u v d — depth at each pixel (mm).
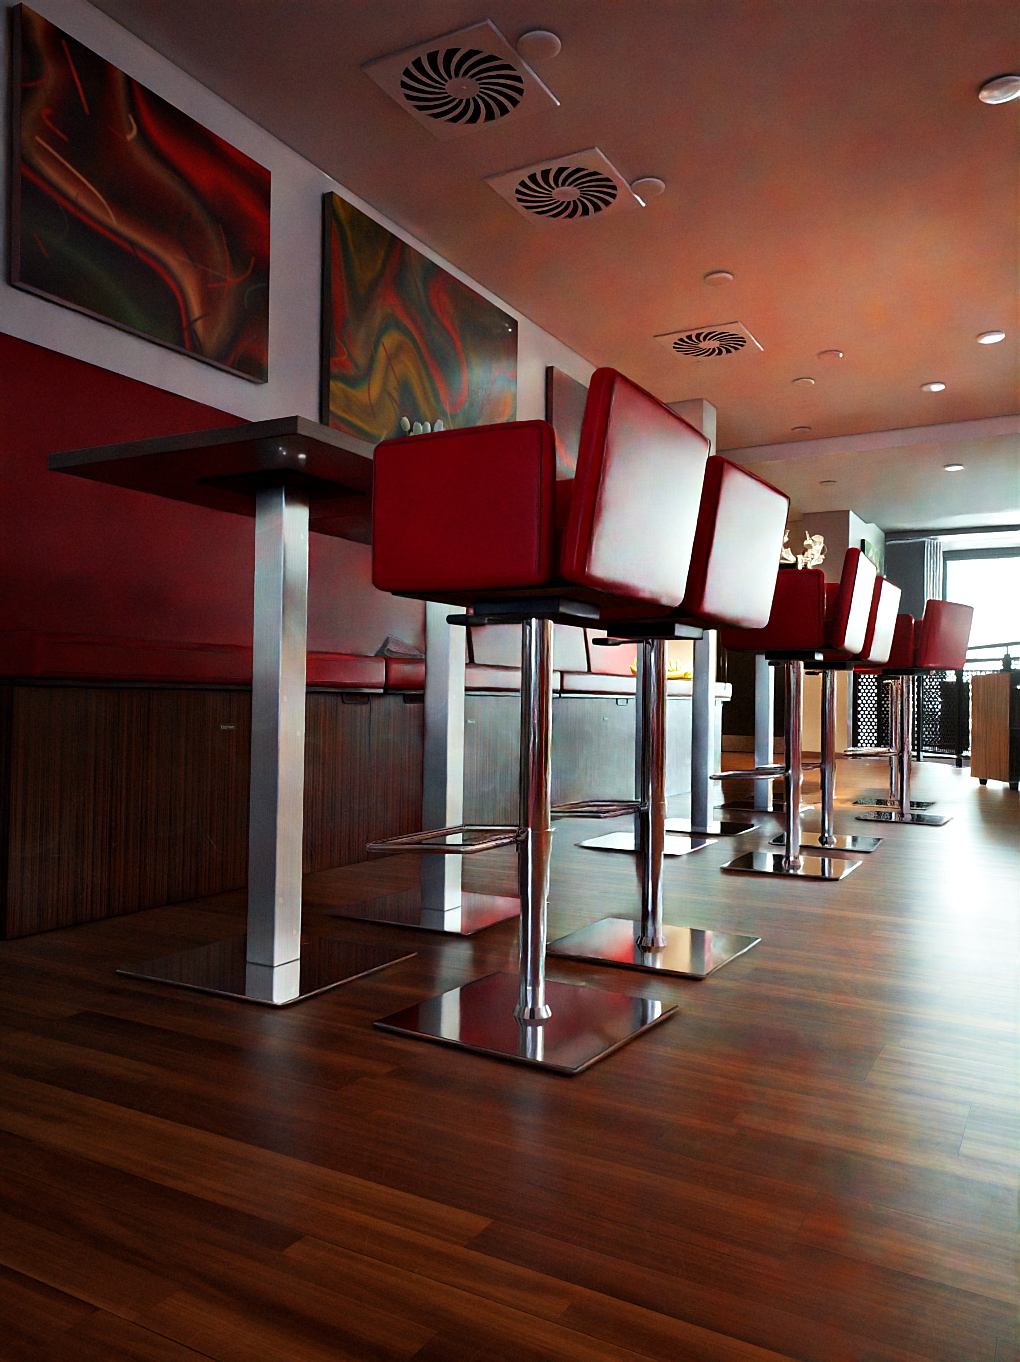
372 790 3527
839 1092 1499
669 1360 888
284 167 4035
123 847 2609
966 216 4551
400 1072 1546
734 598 2208
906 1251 1071
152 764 2688
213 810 2878
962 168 4150
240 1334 915
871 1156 1291
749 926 2592
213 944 2274
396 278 4604
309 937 2351
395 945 2332
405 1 3209
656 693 2324
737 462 8686
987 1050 1697
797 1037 1740
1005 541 13026
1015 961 2293
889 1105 1455
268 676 2116
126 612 3126
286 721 2115
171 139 3470
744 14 3246
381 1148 1287
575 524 1524
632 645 6727
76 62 3147
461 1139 1316
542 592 1668
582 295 5469
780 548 2413
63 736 2453
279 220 4010
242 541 3615
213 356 3636
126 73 3374
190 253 3542
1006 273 5140
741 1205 1159
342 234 4267
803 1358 895
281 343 4022
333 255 4216
